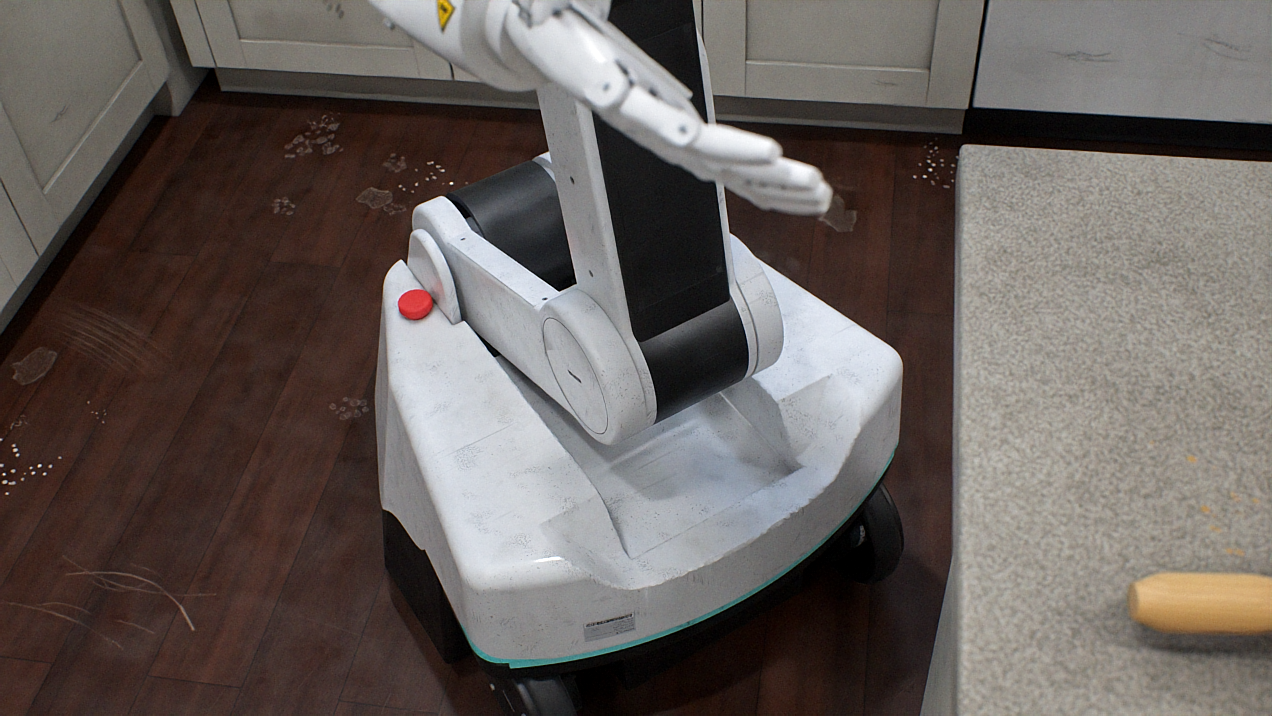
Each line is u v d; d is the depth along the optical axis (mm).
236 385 2021
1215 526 639
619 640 1392
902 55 2197
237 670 1674
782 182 492
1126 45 2107
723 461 1482
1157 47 2101
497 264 1437
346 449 1920
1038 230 792
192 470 1907
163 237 2273
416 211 1578
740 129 2404
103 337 2109
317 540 1810
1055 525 644
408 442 1453
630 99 516
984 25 2130
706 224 1224
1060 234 789
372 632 1703
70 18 2133
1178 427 682
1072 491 657
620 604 1352
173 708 1641
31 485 1903
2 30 1969
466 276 1504
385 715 1620
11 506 1878
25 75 2032
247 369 2043
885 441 1508
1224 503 648
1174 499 651
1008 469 669
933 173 2290
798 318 1522
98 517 1856
